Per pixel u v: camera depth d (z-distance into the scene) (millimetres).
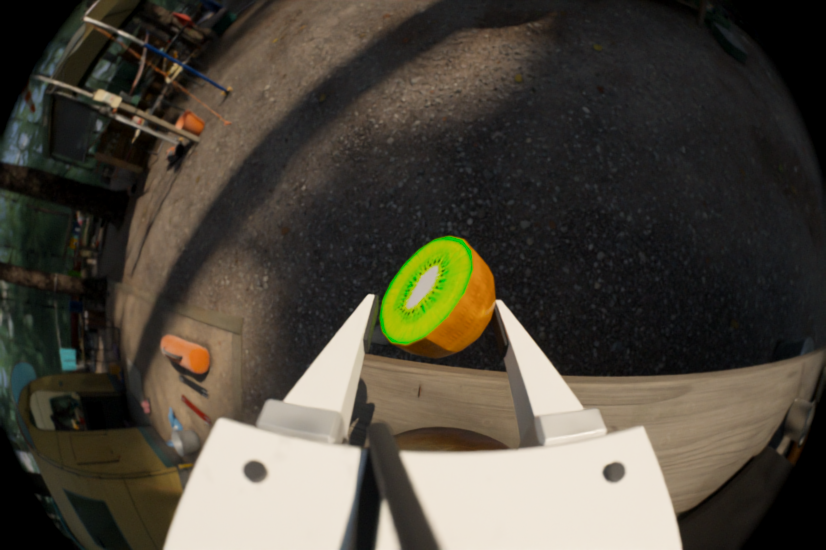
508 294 944
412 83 1184
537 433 72
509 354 113
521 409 91
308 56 1546
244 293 1410
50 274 2003
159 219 2141
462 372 255
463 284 116
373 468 53
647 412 175
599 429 68
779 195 393
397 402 262
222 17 2649
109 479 886
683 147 695
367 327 123
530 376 95
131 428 1719
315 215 1279
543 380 93
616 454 51
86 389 1802
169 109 2912
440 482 52
